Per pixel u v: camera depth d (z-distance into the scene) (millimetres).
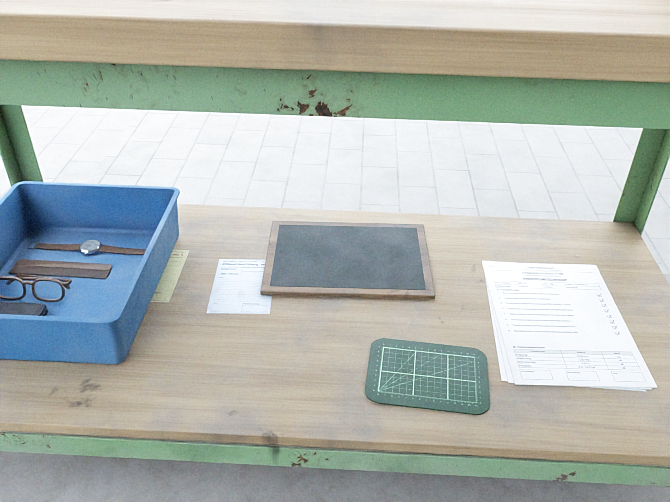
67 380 945
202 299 1096
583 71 530
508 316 1071
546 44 519
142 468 1058
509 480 1051
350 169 1895
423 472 896
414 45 524
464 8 558
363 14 539
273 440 876
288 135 2067
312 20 523
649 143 1207
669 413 915
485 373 967
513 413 910
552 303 1100
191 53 538
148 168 1879
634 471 871
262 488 1032
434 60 531
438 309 1085
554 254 1217
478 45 522
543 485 1045
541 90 562
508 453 868
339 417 899
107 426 880
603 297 1115
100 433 886
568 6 568
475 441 870
